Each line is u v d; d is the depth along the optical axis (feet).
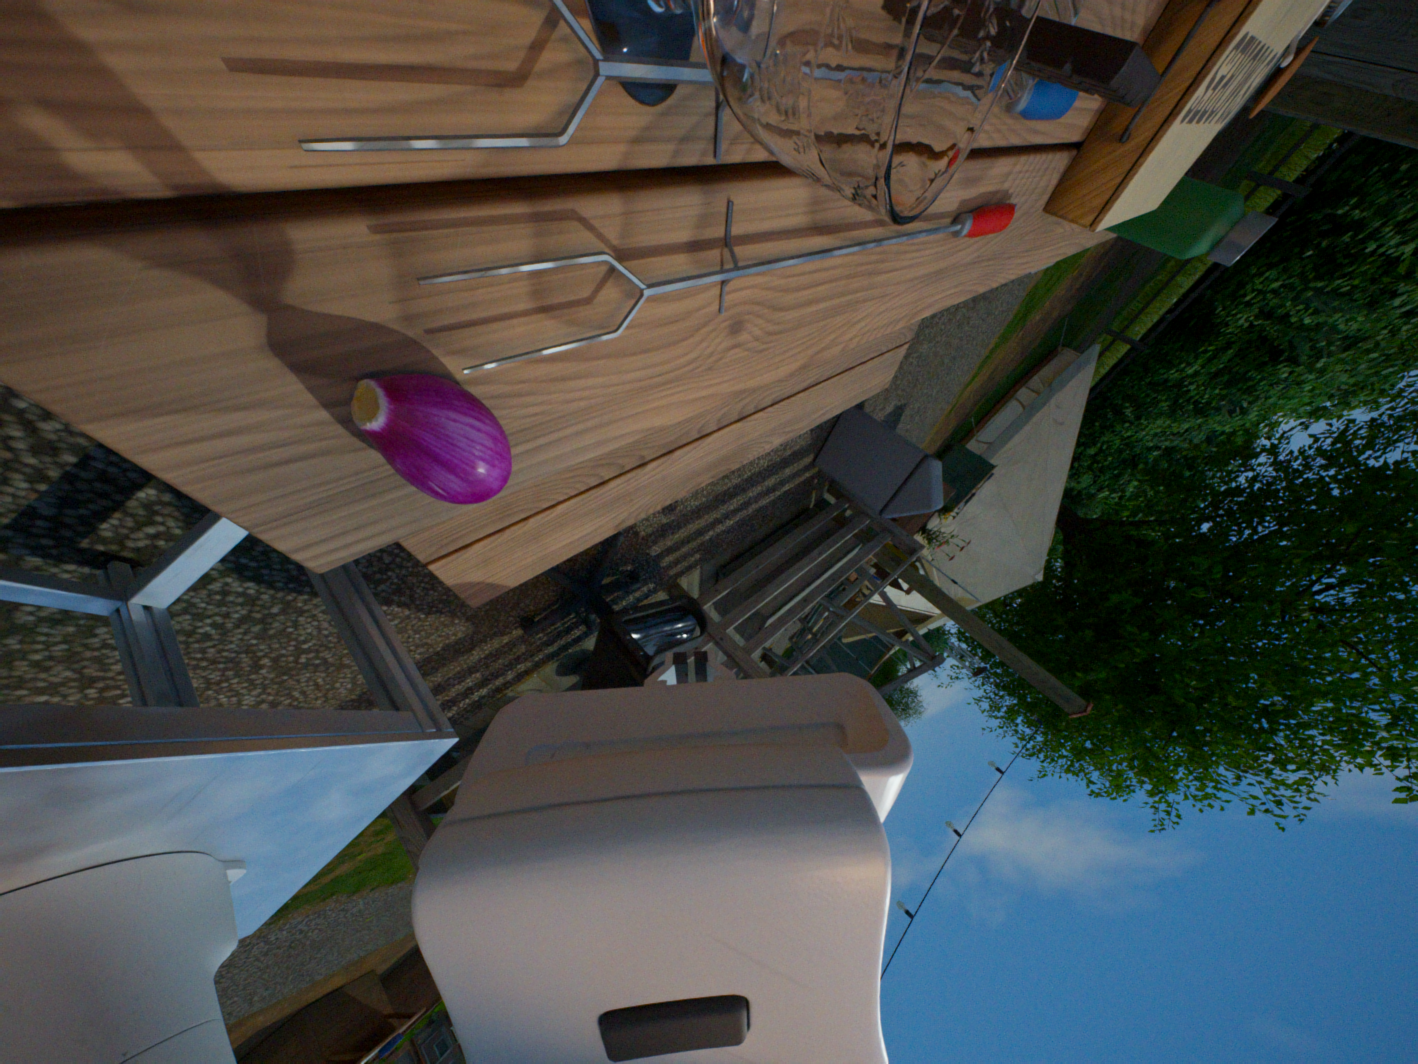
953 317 6.953
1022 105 1.084
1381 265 56.119
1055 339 15.365
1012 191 1.476
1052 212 1.745
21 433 1.520
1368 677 19.560
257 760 0.884
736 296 0.946
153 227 0.399
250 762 0.875
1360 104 5.540
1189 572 20.691
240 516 0.600
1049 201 1.732
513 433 0.805
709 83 0.574
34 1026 0.659
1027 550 21.287
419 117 0.456
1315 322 60.569
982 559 21.031
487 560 2.060
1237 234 2.142
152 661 1.707
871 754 0.397
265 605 2.558
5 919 0.697
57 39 0.313
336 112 0.418
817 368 2.933
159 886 0.859
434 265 0.551
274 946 6.183
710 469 2.909
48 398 0.420
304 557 0.702
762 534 8.145
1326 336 65.646
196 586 2.236
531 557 2.270
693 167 0.760
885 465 6.370
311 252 0.470
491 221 0.559
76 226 0.382
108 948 0.756
